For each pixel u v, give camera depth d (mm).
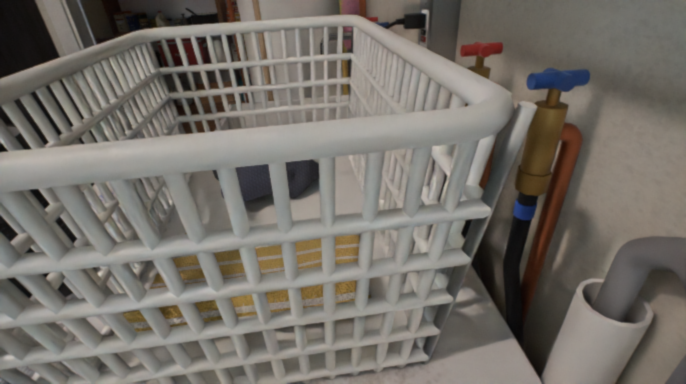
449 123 183
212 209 595
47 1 1901
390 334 307
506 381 328
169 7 3691
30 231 190
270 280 243
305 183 604
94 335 256
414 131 181
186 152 171
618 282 257
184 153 171
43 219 194
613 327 260
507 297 388
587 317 272
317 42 1659
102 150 168
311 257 444
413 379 334
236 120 1329
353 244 467
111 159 168
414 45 355
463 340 366
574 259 358
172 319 355
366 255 239
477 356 350
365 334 308
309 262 435
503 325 379
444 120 182
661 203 261
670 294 260
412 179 208
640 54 266
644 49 262
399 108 398
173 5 3685
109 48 494
